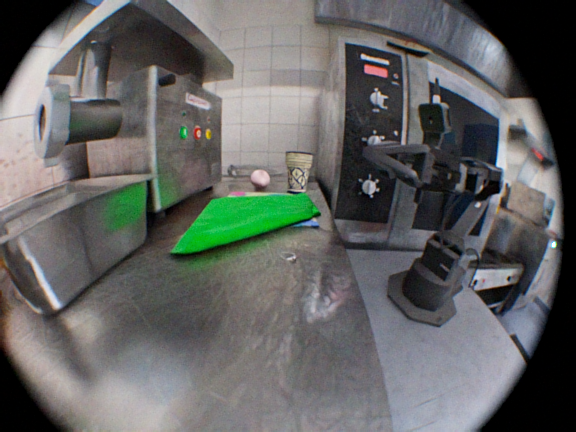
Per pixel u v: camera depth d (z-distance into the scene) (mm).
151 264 212
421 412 126
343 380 96
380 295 391
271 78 1068
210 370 103
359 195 570
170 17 165
